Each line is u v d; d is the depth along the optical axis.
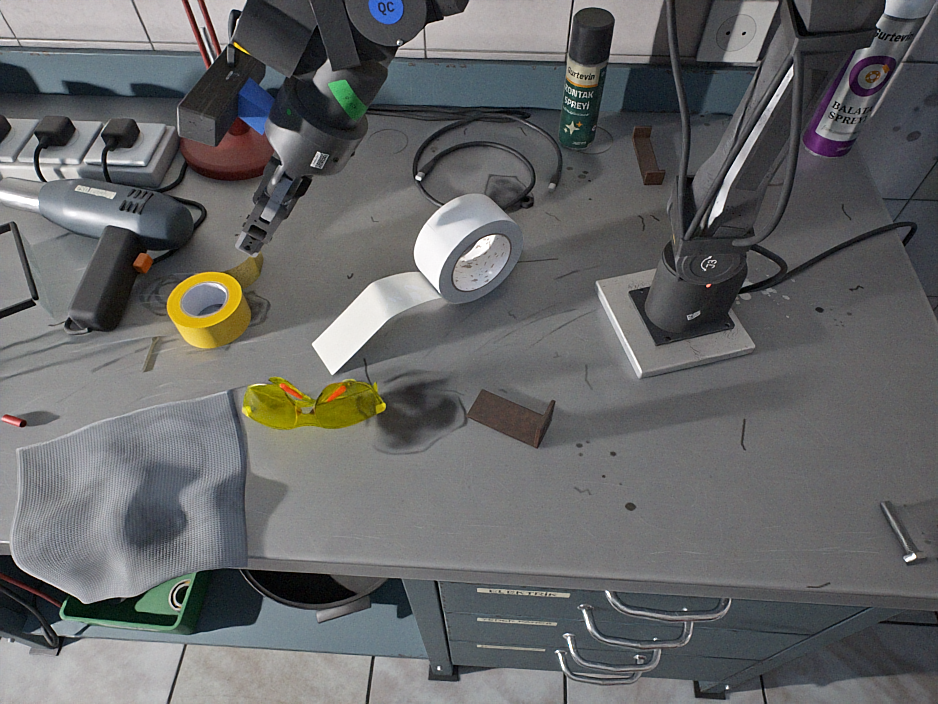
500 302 0.748
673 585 0.570
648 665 0.911
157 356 0.708
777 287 0.758
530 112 0.959
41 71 0.960
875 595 0.559
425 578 0.600
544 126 0.939
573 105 0.852
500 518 0.599
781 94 0.471
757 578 0.566
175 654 1.345
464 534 0.590
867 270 0.773
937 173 1.030
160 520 0.594
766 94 0.455
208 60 0.831
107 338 0.723
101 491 0.607
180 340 0.720
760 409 0.664
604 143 0.915
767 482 0.618
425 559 0.577
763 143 0.506
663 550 0.581
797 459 0.631
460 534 0.590
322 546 0.585
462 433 0.650
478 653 1.097
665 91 0.925
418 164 0.892
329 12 0.448
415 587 0.777
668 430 0.651
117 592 0.593
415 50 0.914
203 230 0.820
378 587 1.193
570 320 0.732
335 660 1.336
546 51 0.903
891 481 0.617
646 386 0.681
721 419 0.657
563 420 0.658
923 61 0.884
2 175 0.865
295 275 0.775
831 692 1.296
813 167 0.882
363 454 0.638
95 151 0.855
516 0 0.848
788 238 0.805
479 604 0.825
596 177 0.873
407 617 1.260
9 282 0.772
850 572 0.568
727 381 0.684
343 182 0.871
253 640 1.238
